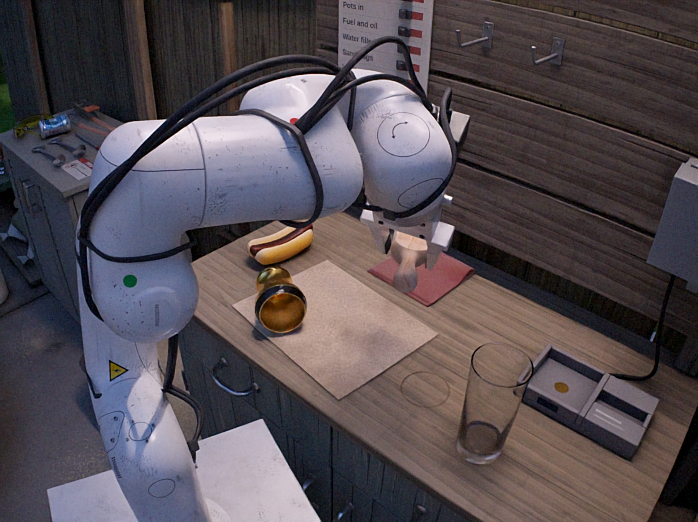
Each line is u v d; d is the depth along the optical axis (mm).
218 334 910
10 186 2816
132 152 330
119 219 337
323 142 395
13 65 2902
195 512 534
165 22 1610
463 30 842
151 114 1807
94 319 511
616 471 673
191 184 347
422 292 996
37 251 2169
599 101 739
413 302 983
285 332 909
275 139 378
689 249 625
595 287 873
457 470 690
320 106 379
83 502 704
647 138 717
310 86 417
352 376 829
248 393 916
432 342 897
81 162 1661
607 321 938
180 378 1750
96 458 1643
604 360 855
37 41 2467
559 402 740
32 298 2323
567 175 828
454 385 818
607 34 686
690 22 596
